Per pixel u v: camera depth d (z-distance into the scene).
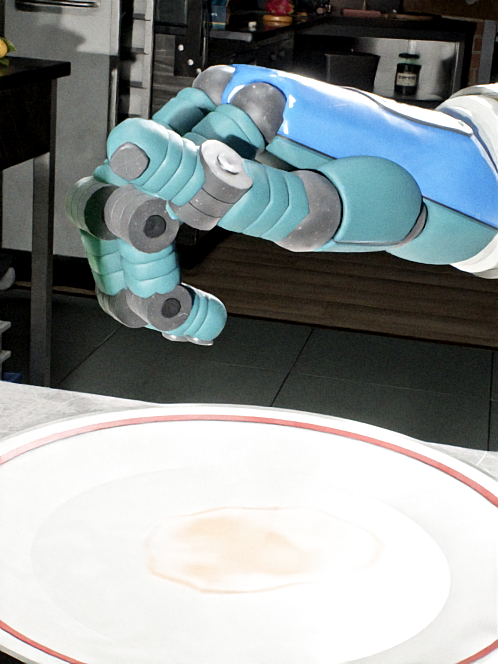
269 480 0.610
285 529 0.558
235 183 0.309
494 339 3.888
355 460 0.625
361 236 0.347
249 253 4.751
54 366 3.340
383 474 0.613
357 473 0.616
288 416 0.657
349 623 0.484
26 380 3.219
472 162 0.375
